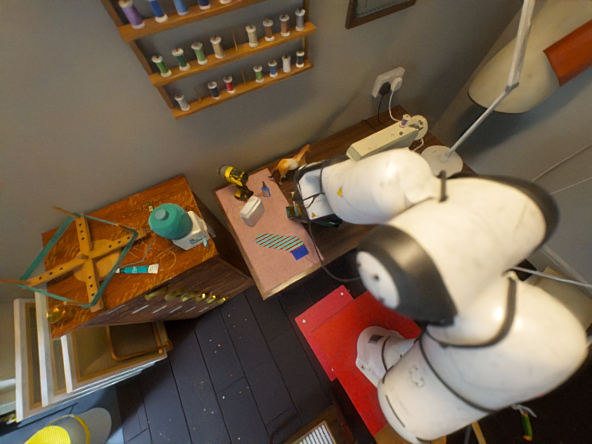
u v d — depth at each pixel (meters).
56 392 0.815
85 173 0.666
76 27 0.429
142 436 1.231
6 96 0.458
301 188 0.572
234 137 0.835
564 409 1.248
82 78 0.492
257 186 0.984
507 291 0.194
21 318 0.898
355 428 1.226
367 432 1.219
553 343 0.167
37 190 0.639
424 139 1.079
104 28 0.448
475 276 0.183
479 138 1.502
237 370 1.347
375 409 0.632
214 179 0.971
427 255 0.179
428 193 0.236
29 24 0.401
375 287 0.210
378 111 1.084
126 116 0.595
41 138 0.544
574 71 0.805
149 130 0.656
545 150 1.238
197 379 1.332
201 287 0.950
